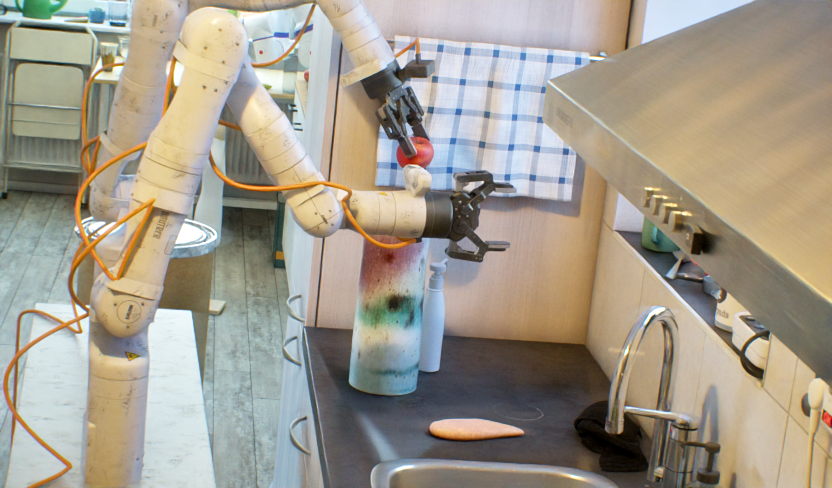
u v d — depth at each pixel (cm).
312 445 300.5
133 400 253.3
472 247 338.4
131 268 246.6
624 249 320.6
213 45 241.4
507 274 340.7
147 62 297.6
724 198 108.1
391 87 293.0
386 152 325.9
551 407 304.1
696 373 270.4
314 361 316.0
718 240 105.7
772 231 99.1
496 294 341.5
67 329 329.5
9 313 632.5
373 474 262.5
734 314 264.4
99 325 255.0
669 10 321.1
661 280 294.2
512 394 309.0
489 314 342.4
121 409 252.7
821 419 204.9
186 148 244.4
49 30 817.6
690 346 274.7
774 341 235.9
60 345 319.3
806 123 112.0
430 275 338.8
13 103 803.3
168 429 281.5
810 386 211.6
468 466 270.5
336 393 299.2
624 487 268.8
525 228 338.8
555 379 320.7
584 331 345.7
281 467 381.4
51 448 257.5
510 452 279.0
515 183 331.2
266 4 292.2
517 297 342.2
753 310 98.3
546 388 314.6
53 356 312.5
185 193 246.7
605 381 322.7
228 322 650.7
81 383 299.4
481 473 270.7
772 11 140.0
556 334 345.2
